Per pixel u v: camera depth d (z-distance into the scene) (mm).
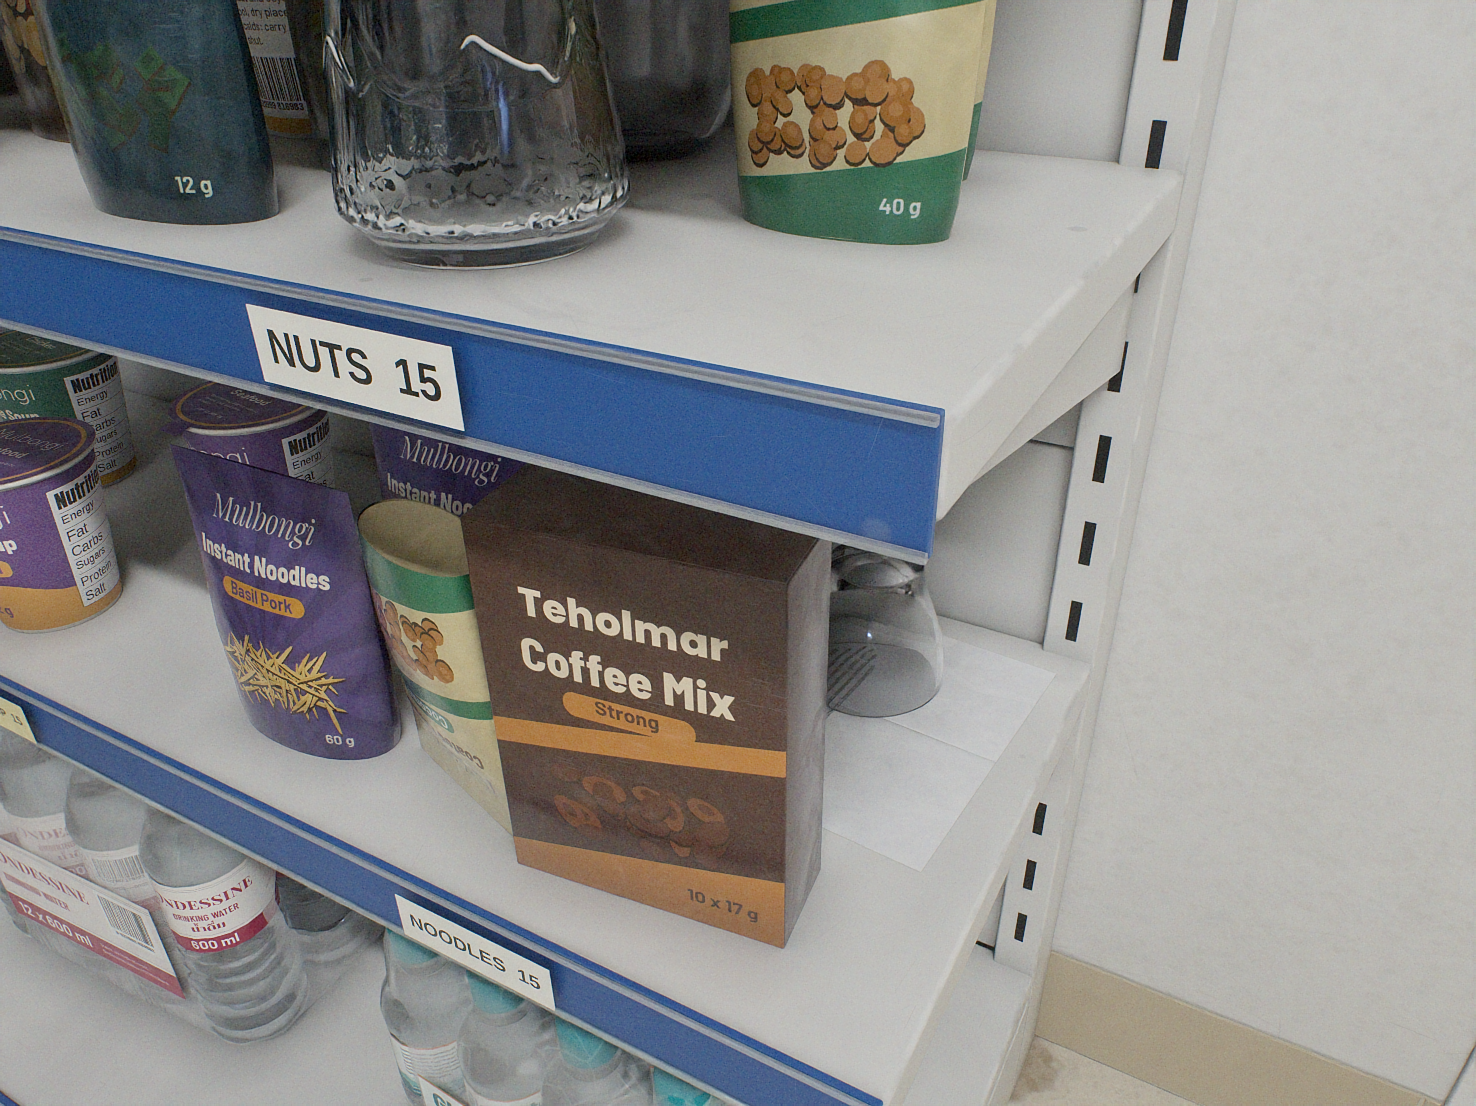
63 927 734
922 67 357
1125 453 554
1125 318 512
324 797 536
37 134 584
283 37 536
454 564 456
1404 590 581
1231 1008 770
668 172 490
